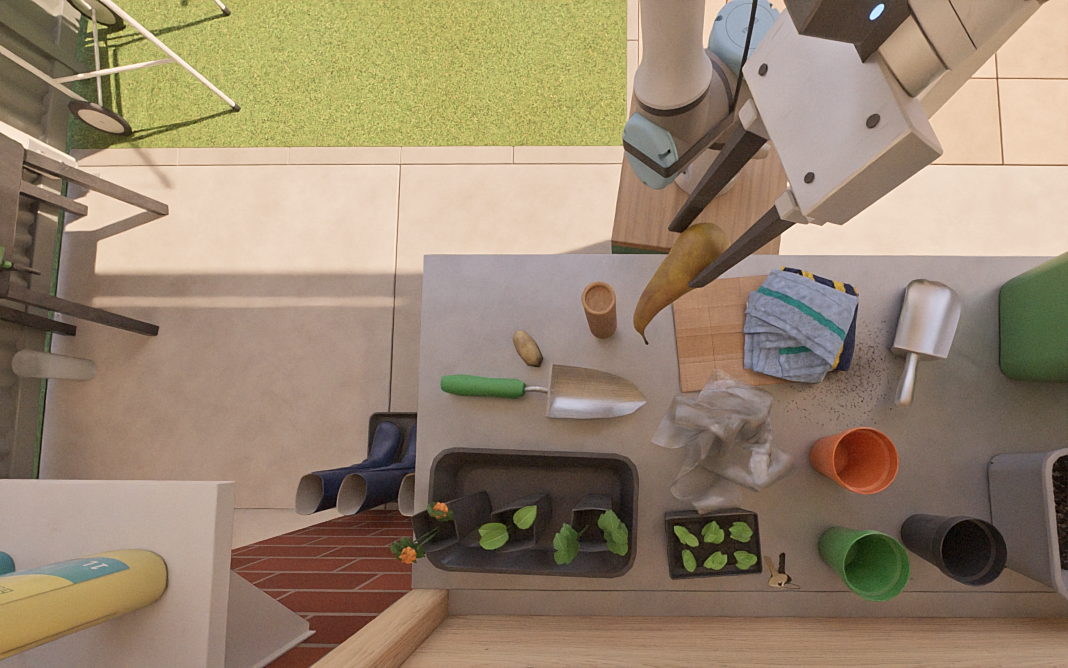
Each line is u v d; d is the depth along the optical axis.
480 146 1.444
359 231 1.424
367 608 0.604
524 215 1.426
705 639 0.454
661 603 0.511
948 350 0.491
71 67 1.413
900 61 0.173
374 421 1.367
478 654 0.420
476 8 1.479
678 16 0.309
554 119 1.449
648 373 0.530
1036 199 1.424
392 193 1.433
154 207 1.388
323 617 0.574
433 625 0.471
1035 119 1.443
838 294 0.462
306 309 1.406
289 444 1.375
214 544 0.352
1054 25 1.467
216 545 0.353
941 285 0.525
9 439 1.289
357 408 1.382
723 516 0.469
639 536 0.517
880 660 0.412
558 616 0.508
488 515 0.495
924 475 0.520
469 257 0.541
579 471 0.518
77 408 1.385
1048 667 0.400
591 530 0.415
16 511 0.353
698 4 0.308
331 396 1.385
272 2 1.483
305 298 1.408
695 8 0.309
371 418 1.356
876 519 0.517
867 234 1.417
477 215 1.427
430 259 0.541
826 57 0.192
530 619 0.500
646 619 0.501
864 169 0.189
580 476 0.519
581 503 0.435
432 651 0.425
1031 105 1.447
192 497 0.353
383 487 1.077
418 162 1.440
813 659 0.414
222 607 0.359
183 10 1.483
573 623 0.490
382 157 1.442
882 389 0.528
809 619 0.503
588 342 0.533
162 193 1.436
